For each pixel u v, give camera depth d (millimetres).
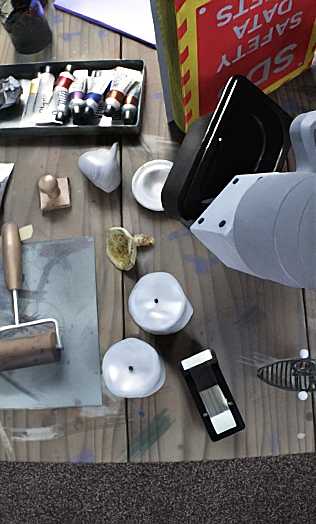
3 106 762
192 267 693
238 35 565
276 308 670
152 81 781
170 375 655
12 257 675
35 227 725
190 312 668
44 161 754
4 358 626
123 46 805
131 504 1295
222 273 688
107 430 640
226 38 556
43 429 645
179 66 578
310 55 730
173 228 710
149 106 768
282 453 618
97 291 693
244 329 665
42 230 723
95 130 743
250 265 326
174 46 546
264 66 673
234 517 1267
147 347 602
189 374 580
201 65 575
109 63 772
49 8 844
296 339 657
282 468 1295
